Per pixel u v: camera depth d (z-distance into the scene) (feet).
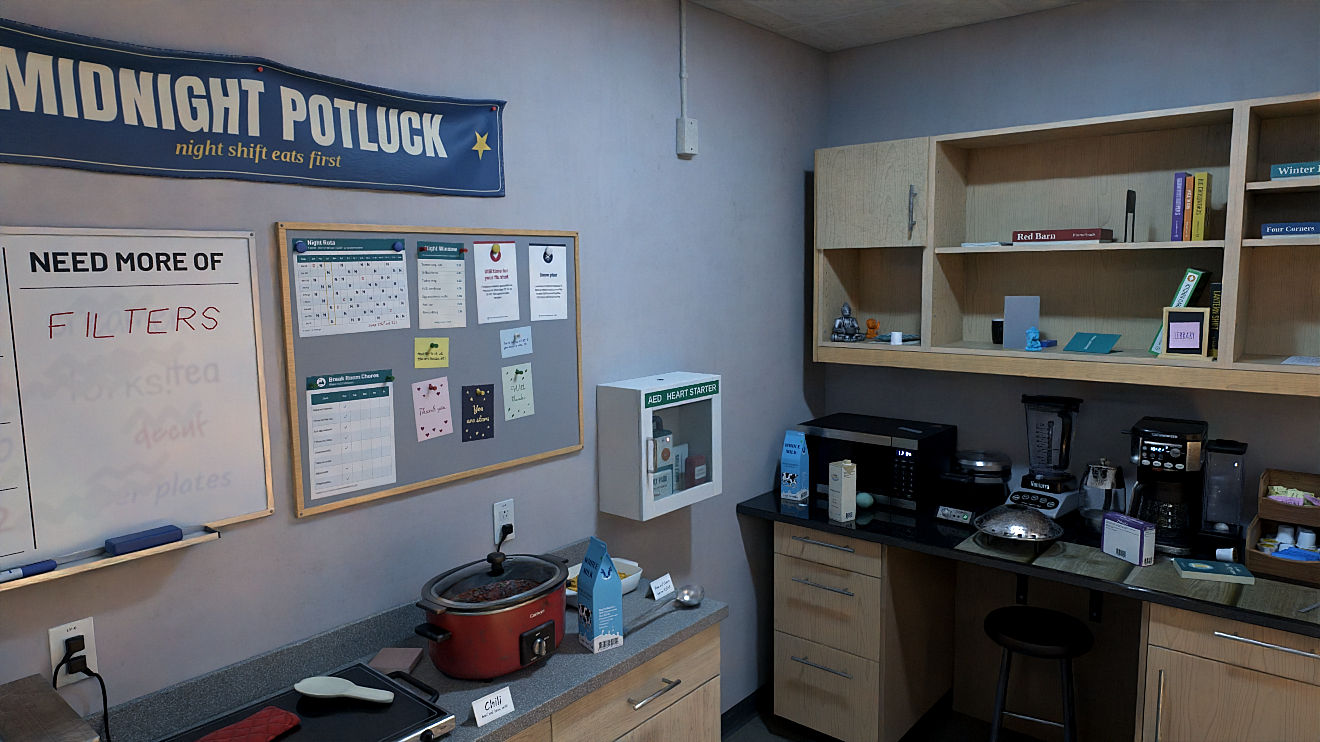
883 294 11.294
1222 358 8.040
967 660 11.032
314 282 6.102
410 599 6.953
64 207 4.945
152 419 5.343
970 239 10.469
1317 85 8.181
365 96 6.264
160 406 5.374
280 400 6.008
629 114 8.574
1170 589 7.597
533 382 7.776
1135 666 9.721
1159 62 9.010
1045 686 10.410
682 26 9.064
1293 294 8.438
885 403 11.469
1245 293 8.422
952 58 10.422
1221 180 8.731
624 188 8.590
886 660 9.510
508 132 7.408
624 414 8.252
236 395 5.732
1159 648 7.641
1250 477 8.853
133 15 5.150
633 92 8.598
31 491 4.880
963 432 10.805
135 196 5.223
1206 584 7.701
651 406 8.210
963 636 11.035
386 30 6.448
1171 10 8.894
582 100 8.062
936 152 9.653
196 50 5.434
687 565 9.832
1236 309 7.947
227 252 5.625
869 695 9.641
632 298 8.794
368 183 6.378
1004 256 10.223
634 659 6.556
